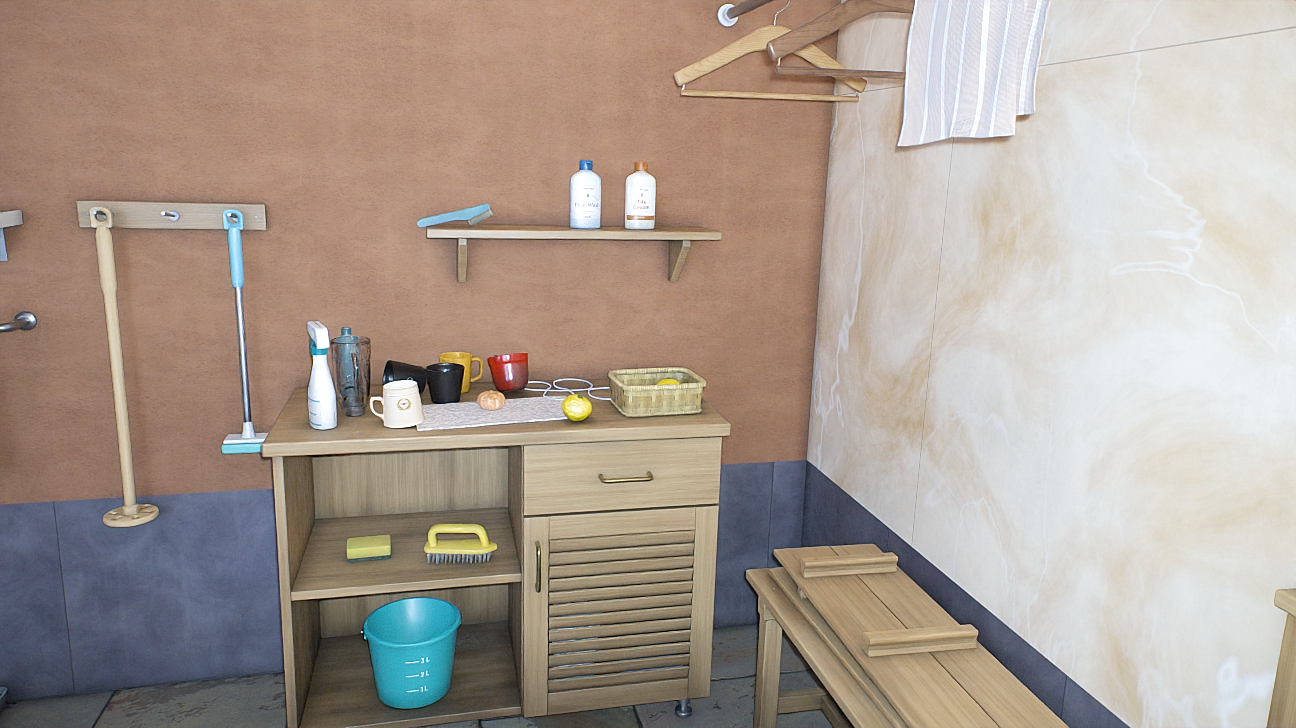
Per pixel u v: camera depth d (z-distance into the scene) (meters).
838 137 2.285
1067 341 1.475
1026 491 1.586
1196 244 1.227
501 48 2.103
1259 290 1.138
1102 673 1.420
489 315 2.235
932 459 1.882
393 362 2.076
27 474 2.080
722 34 2.211
